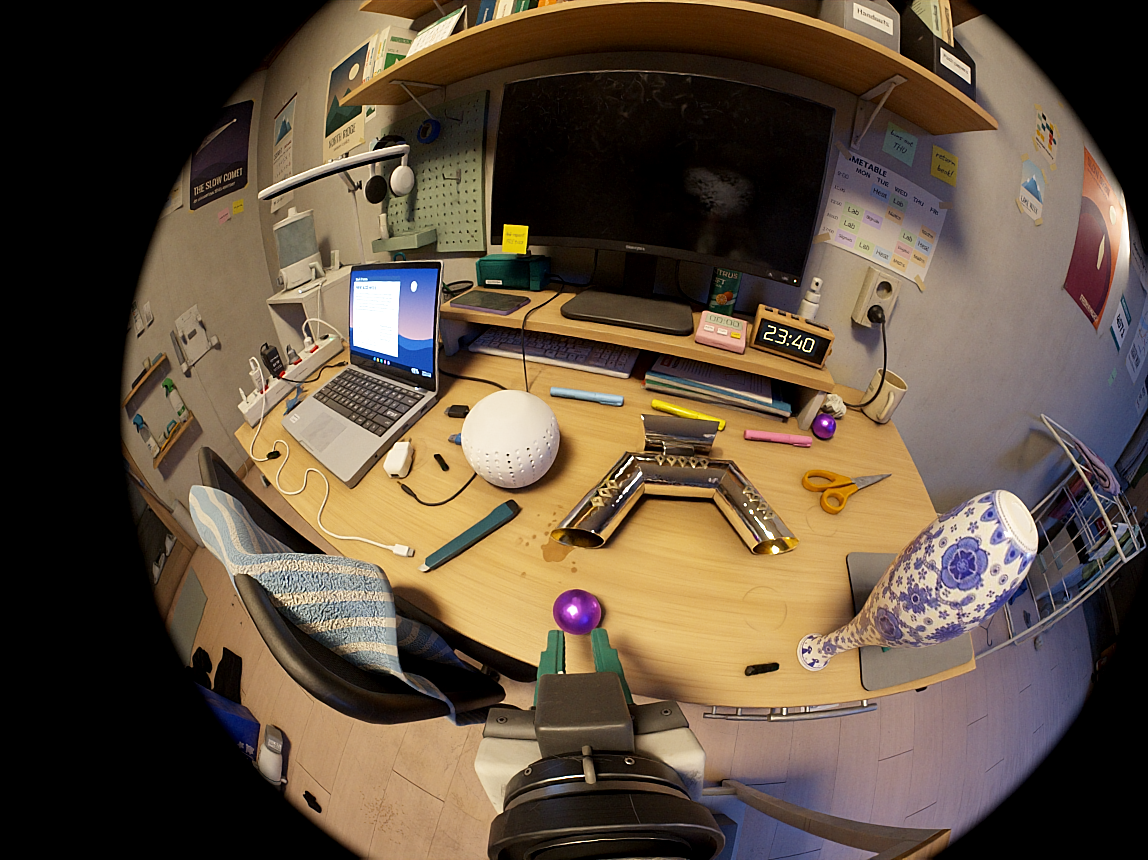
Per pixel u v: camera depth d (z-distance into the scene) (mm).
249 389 822
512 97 317
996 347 477
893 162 352
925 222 398
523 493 358
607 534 300
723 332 464
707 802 349
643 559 314
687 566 312
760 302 611
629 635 249
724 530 351
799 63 257
